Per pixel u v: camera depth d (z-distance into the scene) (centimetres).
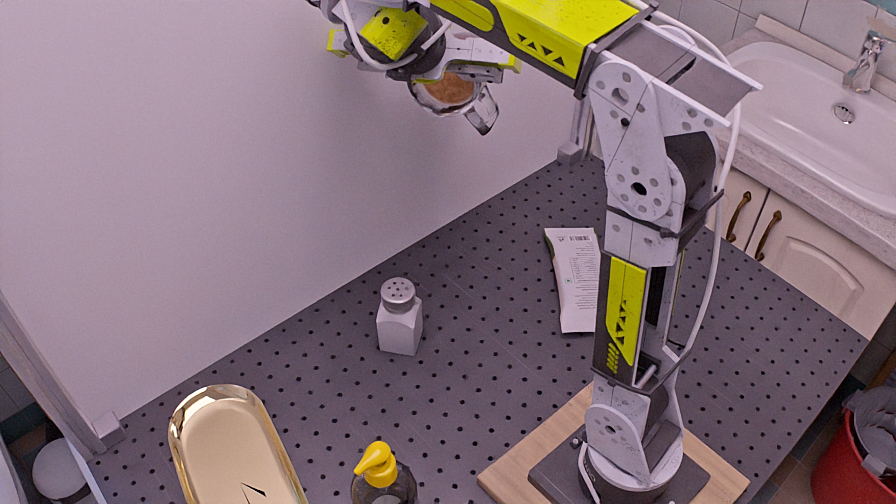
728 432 75.6
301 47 66.0
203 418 77.1
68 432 67.8
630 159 41.8
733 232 118.5
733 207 115.9
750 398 78.8
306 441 75.5
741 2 140.6
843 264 102.4
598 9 42.4
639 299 48.2
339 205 82.7
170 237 67.9
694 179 42.0
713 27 149.6
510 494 69.4
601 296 51.1
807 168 102.8
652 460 60.7
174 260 69.9
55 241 58.5
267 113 67.8
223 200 70.1
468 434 76.3
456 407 78.8
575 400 77.5
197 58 58.9
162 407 78.1
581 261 91.4
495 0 41.9
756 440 74.7
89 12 49.4
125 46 53.3
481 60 61.1
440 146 89.3
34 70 48.7
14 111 49.3
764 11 137.1
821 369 81.3
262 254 78.4
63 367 66.6
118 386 73.7
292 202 77.1
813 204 100.6
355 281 92.4
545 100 99.5
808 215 103.9
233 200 71.1
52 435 151.5
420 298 90.4
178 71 58.3
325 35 67.1
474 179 98.6
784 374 81.1
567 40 39.9
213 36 58.7
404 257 95.6
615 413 57.8
